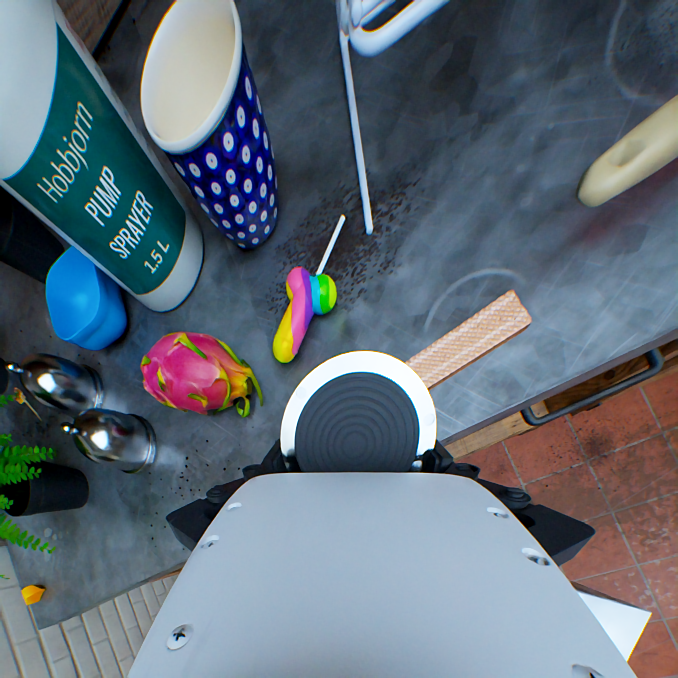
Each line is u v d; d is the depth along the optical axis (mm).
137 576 365
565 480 881
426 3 119
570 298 184
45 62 154
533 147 184
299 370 258
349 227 231
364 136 221
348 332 239
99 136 183
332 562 52
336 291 239
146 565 357
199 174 194
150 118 187
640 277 172
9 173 179
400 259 219
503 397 203
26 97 155
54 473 343
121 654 1025
